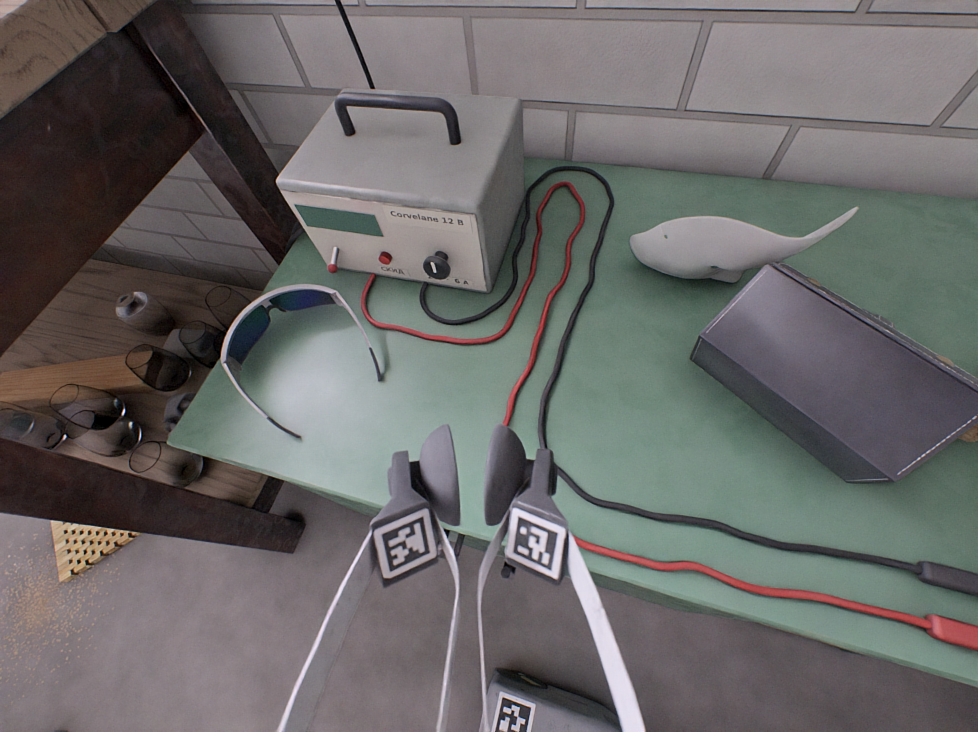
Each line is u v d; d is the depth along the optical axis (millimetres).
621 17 432
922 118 436
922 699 738
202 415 445
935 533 327
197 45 527
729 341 340
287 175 414
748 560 331
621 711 90
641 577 333
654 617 837
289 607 912
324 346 471
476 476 384
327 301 495
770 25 405
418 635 863
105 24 406
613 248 496
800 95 448
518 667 821
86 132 448
